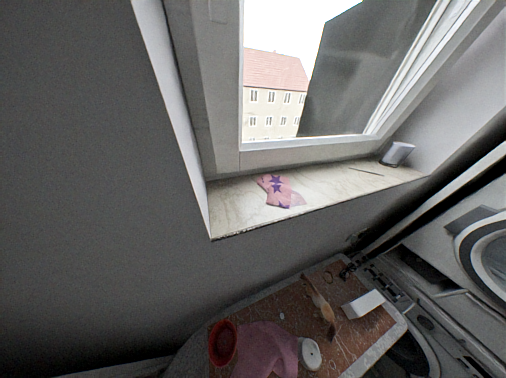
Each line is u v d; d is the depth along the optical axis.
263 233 0.330
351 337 0.516
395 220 1.043
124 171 0.132
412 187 0.598
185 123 0.216
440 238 0.554
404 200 0.707
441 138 0.522
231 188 0.407
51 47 0.078
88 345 0.357
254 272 0.506
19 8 0.068
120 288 0.251
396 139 0.646
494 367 0.481
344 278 0.678
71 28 0.077
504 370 0.467
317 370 0.448
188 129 0.242
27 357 0.280
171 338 0.681
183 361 0.451
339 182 0.469
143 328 0.434
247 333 0.510
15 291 0.171
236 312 0.560
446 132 0.508
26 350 0.262
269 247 0.404
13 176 0.105
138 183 0.144
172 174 0.152
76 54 0.082
